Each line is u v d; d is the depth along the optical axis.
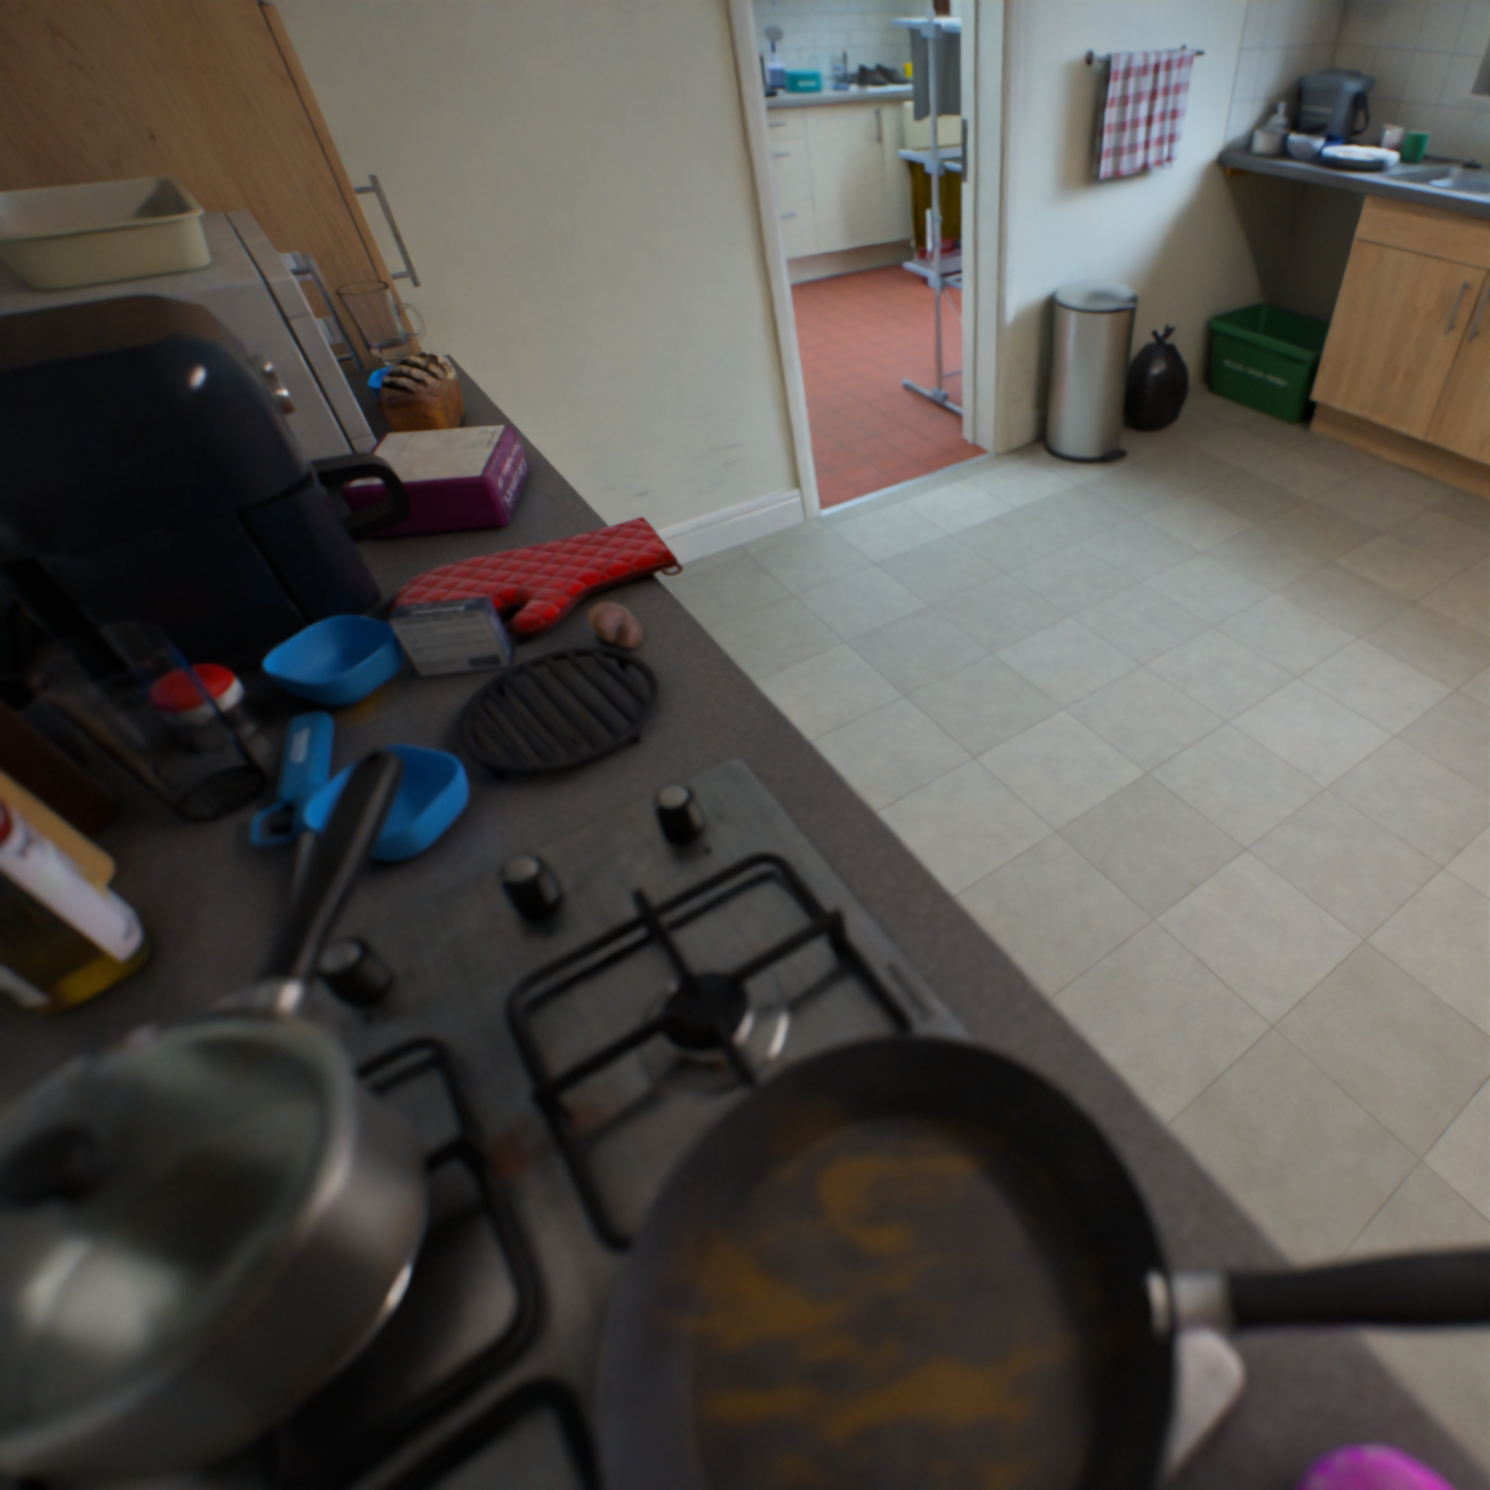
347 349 1.440
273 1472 0.376
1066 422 3.184
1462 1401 1.162
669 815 0.676
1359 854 1.865
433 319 1.974
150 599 0.773
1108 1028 1.557
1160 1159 0.524
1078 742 2.118
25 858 0.534
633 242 2.146
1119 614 2.528
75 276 0.949
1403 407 3.107
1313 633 2.469
